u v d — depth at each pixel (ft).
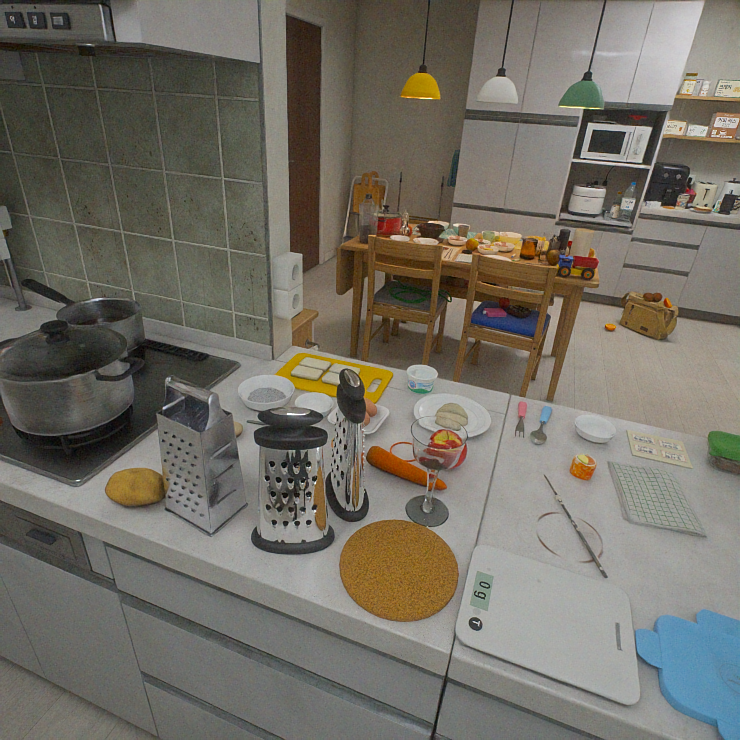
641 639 2.083
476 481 2.986
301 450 2.197
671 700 1.895
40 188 4.305
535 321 8.970
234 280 4.006
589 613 2.169
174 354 4.143
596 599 2.234
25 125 4.067
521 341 8.547
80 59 3.630
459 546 2.534
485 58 12.735
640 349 11.785
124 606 3.023
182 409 2.505
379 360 10.490
